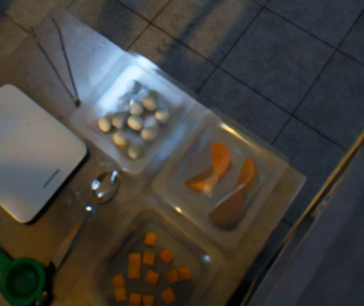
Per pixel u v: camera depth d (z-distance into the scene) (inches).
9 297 33.96
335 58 76.26
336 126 71.36
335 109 72.53
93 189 38.08
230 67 76.71
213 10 81.62
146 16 81.90
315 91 74.01
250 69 76.33
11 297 33.95
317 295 13.28
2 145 39.70
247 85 75.15
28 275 35.18
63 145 39.37
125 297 33.96
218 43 78.76
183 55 78.16
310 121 71.95
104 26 81.57
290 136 71.12
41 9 83.91
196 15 81.37
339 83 74.34
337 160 69.13
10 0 85.17
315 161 69.27
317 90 74.06
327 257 13.69
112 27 81.38
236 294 62.32
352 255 13.67
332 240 13.88
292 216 66.13
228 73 76.27
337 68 75.48
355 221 14.07
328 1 80.99
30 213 37.11
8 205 37.49
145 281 34.42
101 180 38.47
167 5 82.62
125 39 80.19
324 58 76.38
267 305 13.27
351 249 13.74
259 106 73.50
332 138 70.60
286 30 79.04
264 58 77.04
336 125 71.43
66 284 35.36
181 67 77.23
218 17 80.92
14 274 35.02
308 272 13.55
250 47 78.07
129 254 35.29
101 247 36.34
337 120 71.75
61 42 43.77
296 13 80.35
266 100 73.86
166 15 81.74
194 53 78.20
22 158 39.10
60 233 36.98
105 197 37.82
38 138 39.77
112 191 37.96
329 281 13.42
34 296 33.83
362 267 13.52
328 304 13.17
